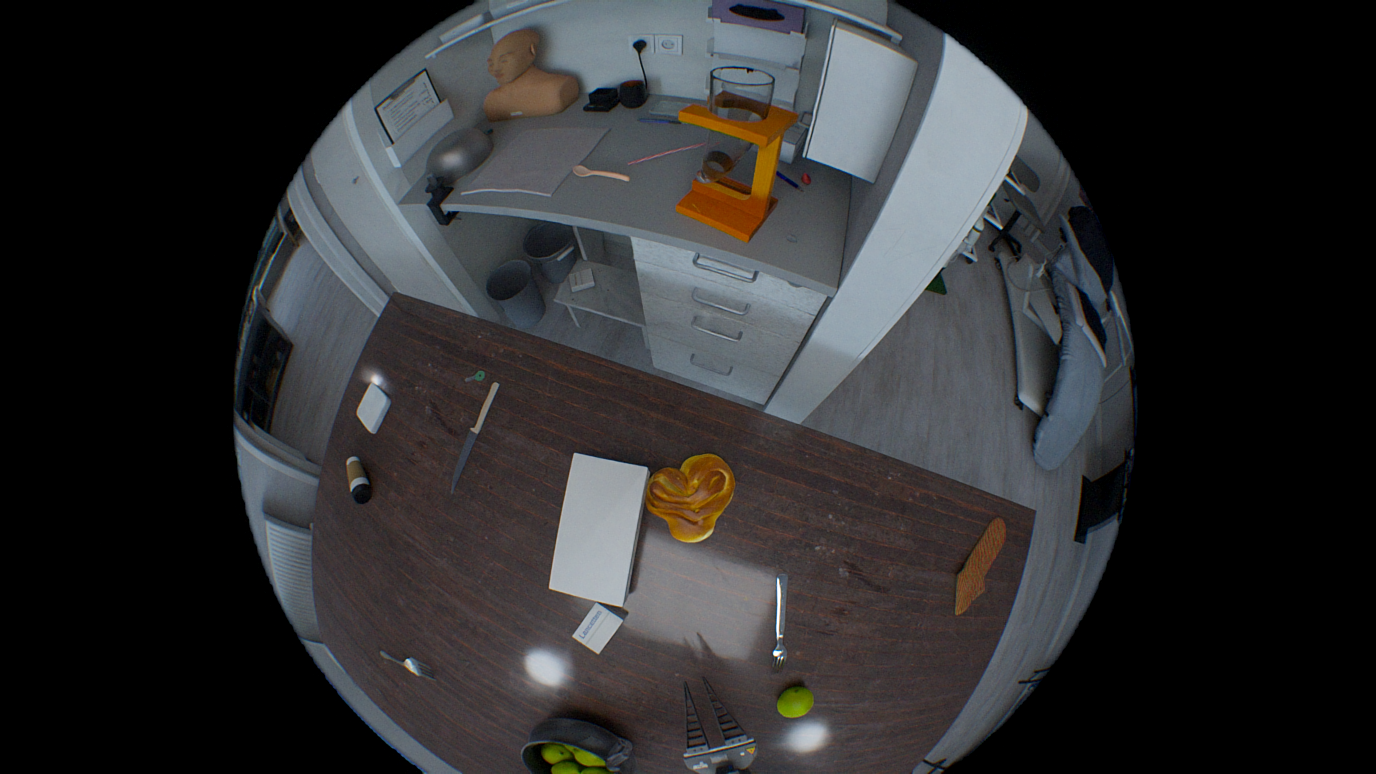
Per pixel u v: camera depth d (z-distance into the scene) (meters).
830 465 0.687
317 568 0.558
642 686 0.553
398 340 0.780
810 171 0.772
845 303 0.677
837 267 0.672
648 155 0.783
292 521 0.899
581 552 0.553
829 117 0.436
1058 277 1.134
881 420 1.508
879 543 0.636
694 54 0.726
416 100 0.557
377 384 0.742
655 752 0.494
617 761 0.371
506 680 0.540
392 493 0.657
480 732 0.473
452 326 0.787
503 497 0.666
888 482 0.674
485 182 0.772
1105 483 0.968
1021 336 1.523
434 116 0.677
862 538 0.641
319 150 0.347
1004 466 1.422
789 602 0.607
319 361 1.629
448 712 0.481
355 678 0.430
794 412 1.268
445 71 0.573
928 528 0.640
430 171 0.738
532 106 0.846
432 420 0.713
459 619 0.578
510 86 0.770
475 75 0.726
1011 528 0.622
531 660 0.561
